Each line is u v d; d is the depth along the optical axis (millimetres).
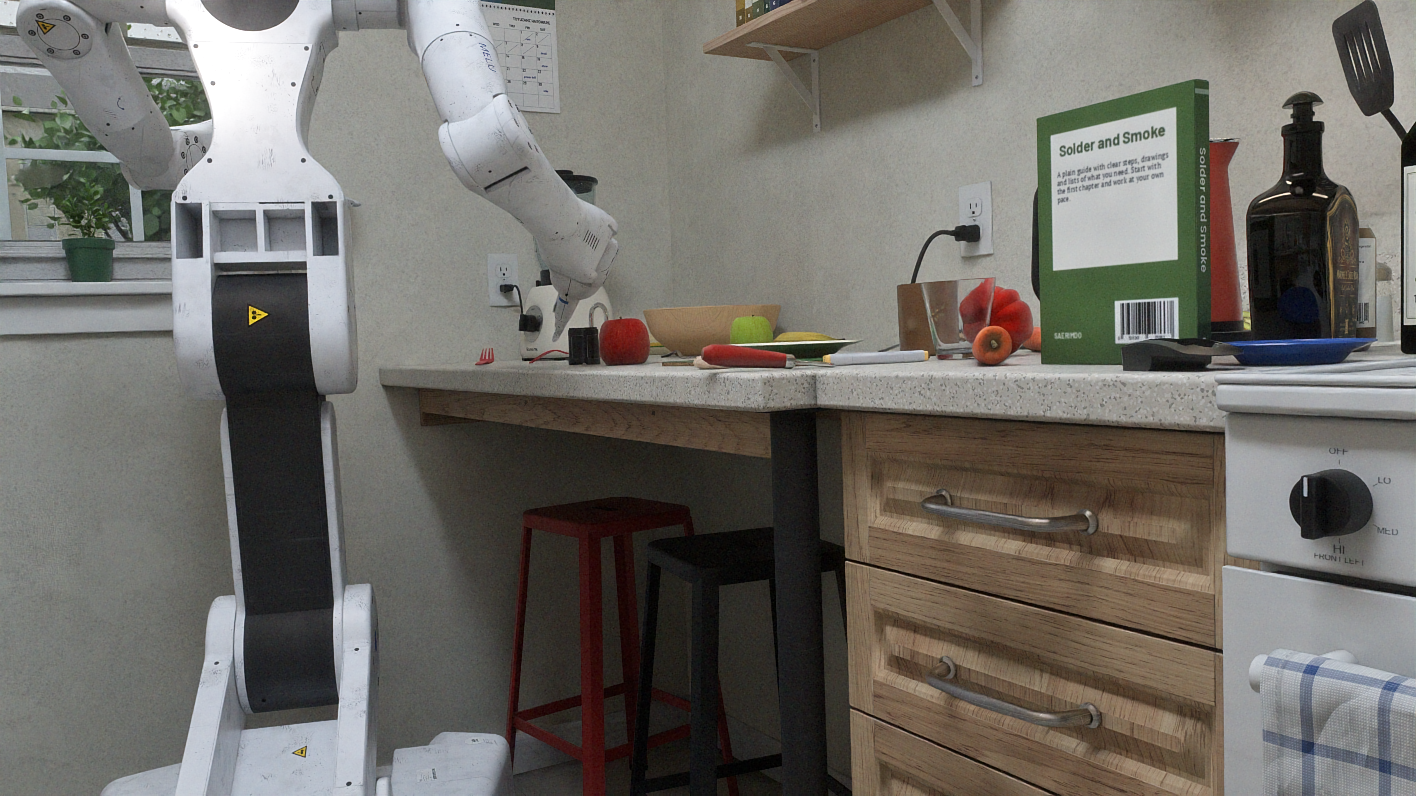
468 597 2397
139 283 2009
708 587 1601
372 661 1433
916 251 1898
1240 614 688
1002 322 1292
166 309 2060
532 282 2448
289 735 1417
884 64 1936
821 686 1154
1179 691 802
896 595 1066
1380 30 1005
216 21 1363
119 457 2042
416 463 2328
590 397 1406
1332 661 589
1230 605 694
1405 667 606
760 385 1075
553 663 2506
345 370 1365
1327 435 640
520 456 2447
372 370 2274
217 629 1399
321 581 1432
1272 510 672
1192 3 1424
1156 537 811
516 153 1289
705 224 2484
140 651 2072
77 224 1996
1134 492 833
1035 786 932
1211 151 1089
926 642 1040
